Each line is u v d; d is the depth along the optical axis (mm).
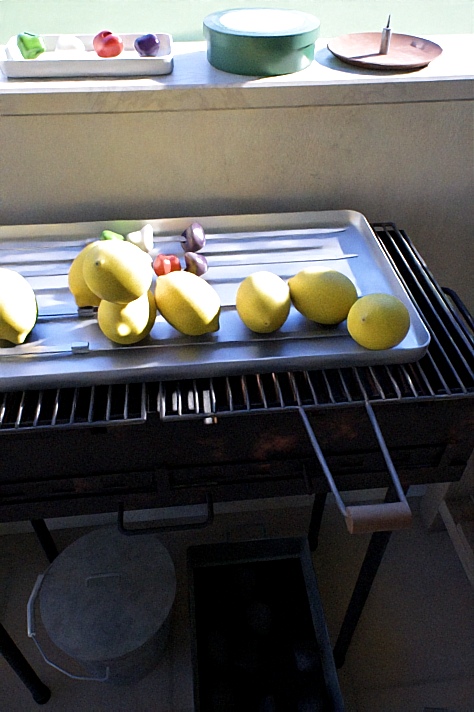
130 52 713
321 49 738
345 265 630
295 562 1178
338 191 744
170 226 676
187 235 636
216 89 636
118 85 627
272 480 563
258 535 1228
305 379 652
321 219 692
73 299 581
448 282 873
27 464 508
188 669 1031
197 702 988
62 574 936
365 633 1079
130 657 887
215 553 1150
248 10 710
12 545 1210
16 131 649
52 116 641
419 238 810
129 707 987
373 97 661
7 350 512
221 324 552
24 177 686
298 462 552
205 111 655
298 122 676
